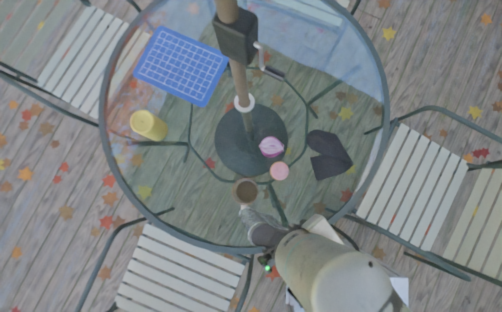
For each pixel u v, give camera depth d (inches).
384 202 47.29
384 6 69.28
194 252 45.94
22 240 61.92
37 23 46.78
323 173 35.67
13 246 61.75
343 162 35.86
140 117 31.74
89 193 63.32
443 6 69.61
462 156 64.91
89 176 63.80
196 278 45.70
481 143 65.32
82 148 64.59
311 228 16.70
